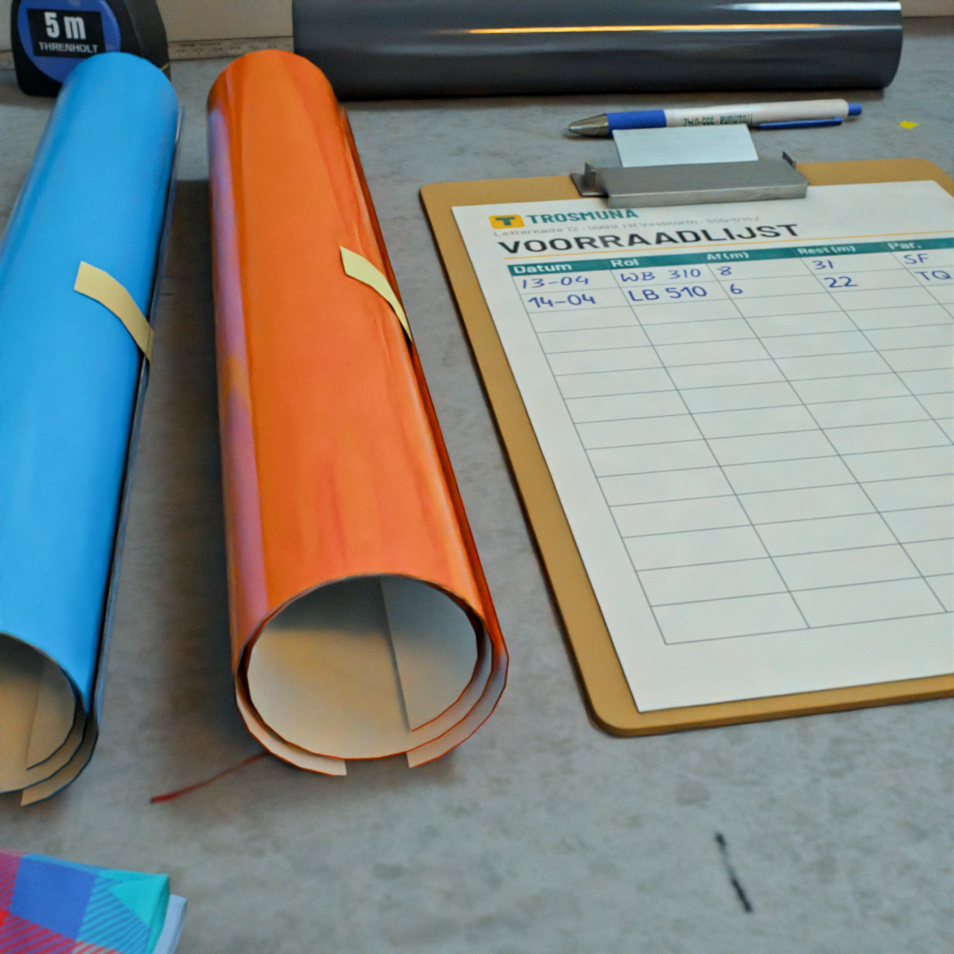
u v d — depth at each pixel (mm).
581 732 318
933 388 442
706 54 668
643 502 388
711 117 642
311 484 304
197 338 474
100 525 327
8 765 304
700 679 327
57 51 664
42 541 300
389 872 283
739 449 411
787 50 671
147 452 414
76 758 299
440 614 328
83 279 401
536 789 303
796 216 556
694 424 423
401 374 362
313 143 482
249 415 342
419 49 653
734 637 340
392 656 335
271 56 559
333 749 308
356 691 326
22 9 656
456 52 656
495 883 281
